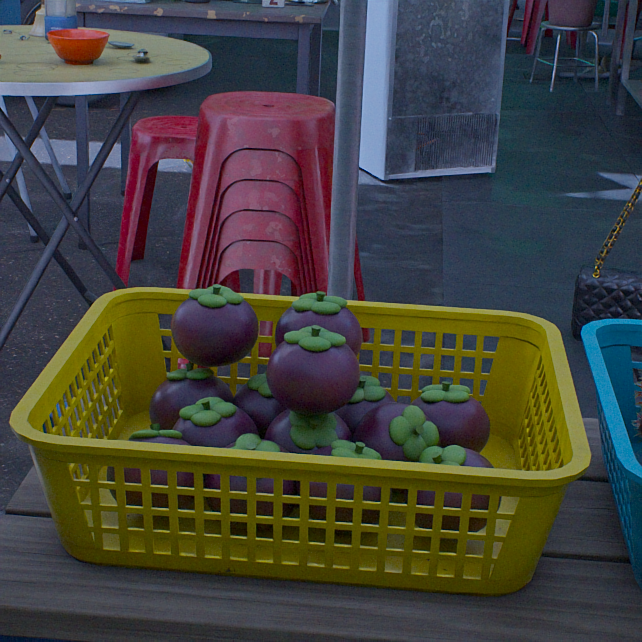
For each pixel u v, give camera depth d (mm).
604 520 849
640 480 709
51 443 718
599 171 5252
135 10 3709
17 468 2621
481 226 4421
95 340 898
